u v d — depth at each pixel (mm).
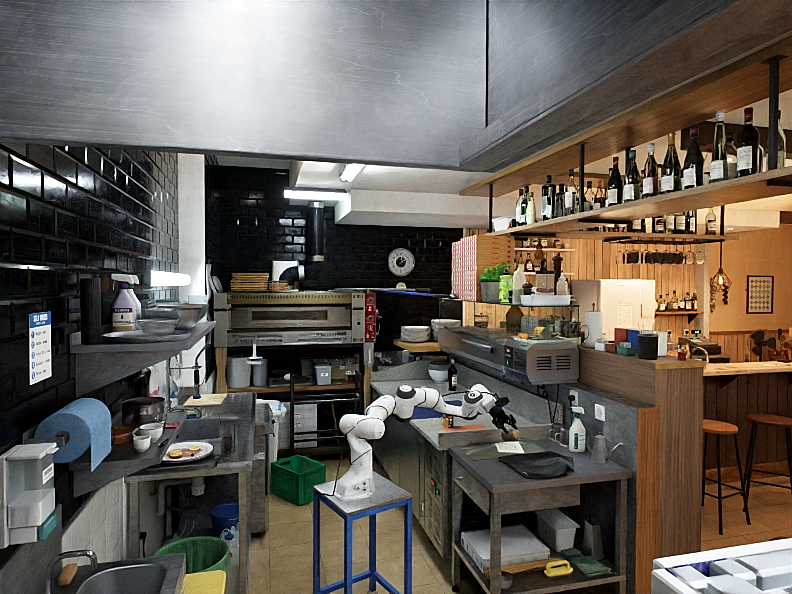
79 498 1884
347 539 2340
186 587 2043
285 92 534
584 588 3020
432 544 3525
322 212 5549
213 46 515
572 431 2913
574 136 3082
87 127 488
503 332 4142
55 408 1664
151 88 502
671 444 2667
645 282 6427
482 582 2581
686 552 2706
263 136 530
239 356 5125
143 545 2750
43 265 1586
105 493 2182
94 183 2057
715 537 3633
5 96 470
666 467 2661
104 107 491
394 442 4165
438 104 578
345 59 550
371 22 556
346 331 4965
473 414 2879
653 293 6461
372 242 6051
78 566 1693
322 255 5559
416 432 3613
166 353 1908
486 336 3863
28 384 1472
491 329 4567
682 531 2696
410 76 568
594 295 6278
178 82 508
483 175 4199
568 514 3196
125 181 2515
